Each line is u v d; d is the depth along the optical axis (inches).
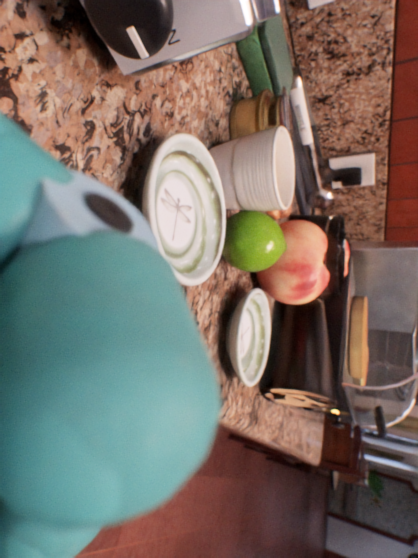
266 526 142.57
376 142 24.25
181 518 78.68
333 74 20.97
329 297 25.80
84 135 6.27
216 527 96.58
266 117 11.54
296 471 195.95
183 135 7.68
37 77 5.39
